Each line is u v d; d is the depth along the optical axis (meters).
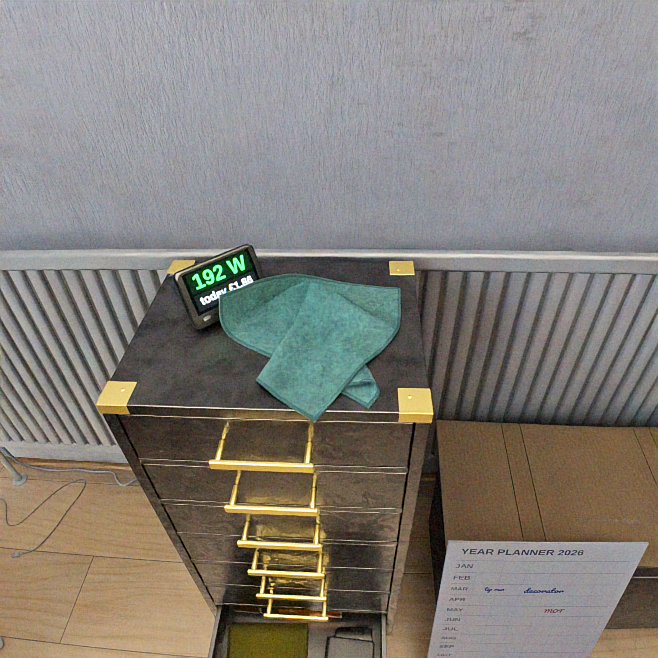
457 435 0.911
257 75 0.653
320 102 0.673
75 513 1.187
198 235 0.826
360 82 0.652
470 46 0.615
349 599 0.841
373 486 0.591
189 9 0.603
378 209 0.776
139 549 1.115
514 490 0.821
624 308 0.769
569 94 0.645
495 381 0.893
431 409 0.497
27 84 0.671
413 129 0.690
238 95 0.672
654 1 0.564
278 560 0.748
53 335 0.880
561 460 0.861
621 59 0.611
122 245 0.846
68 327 0.869
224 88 0.666
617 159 0.698
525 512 0.790
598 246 0.796
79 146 0.730
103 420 1.039
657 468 0.839
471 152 0.707
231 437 0.540
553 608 0.770
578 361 0.857
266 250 0.745
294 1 0.592
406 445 0.532
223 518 0.667
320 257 0.736
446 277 0.753
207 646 0.956
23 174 0.764
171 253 0.749
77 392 0.981
